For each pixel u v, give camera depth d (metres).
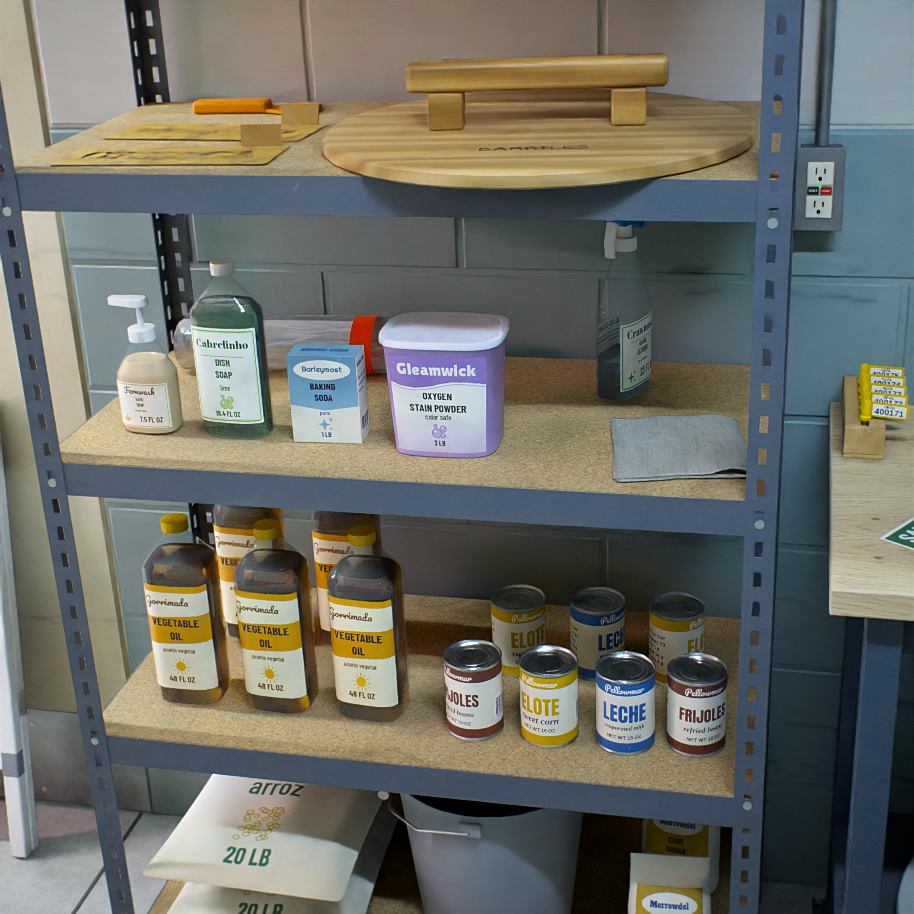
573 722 1.923
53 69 2.129
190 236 2.189
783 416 2.037
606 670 1.891
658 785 1.839
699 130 1.658
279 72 2.057
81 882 2.487
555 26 1.950
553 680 1.881
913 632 1.611
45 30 2.108
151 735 1.987
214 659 2.023
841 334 2.030
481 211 1.586
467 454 1.788
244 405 1.854
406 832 2.382
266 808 2.144
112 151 1.767
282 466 1.792
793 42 1.446
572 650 2.074
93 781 2.026
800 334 2.042
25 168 1.706
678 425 1.840
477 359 1.733
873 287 1.994
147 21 2.070
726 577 2.215
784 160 1.493
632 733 1.886
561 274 2.086
